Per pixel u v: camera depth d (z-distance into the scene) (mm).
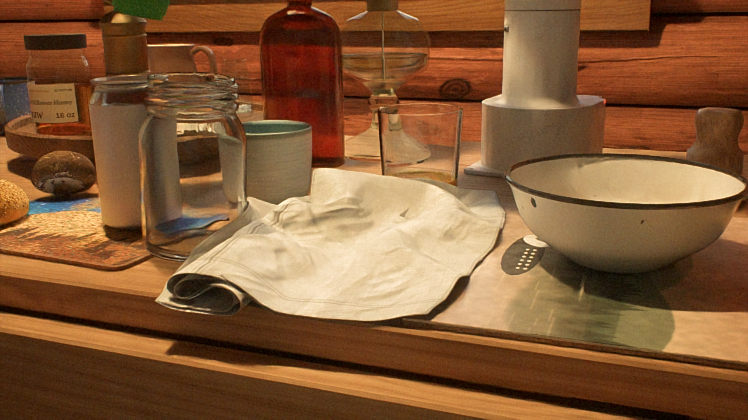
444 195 643
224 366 472
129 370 498
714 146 706
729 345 410
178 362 482
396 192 649
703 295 479
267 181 707
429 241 576
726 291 485
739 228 616
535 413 412
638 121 1317
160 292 515
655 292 486
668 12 1269
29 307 558
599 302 471
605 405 413
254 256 514
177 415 493
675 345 411
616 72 1299
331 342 470
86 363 511
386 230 601
